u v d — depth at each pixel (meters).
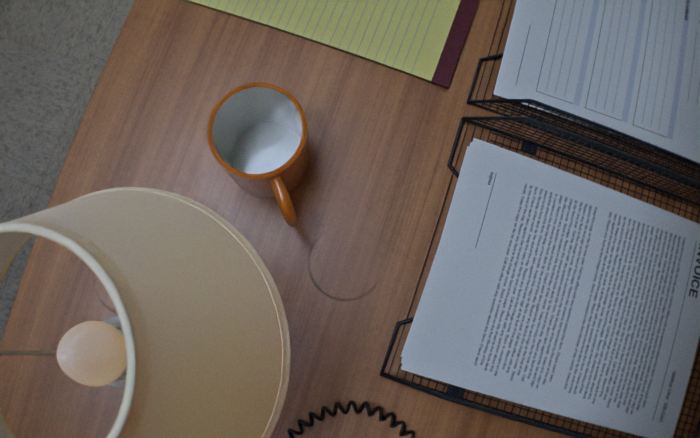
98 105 0.645
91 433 0.591
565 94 0.638
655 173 0.635
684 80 0.643
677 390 0.590
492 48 0.656
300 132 0.611
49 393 0.597
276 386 0.373
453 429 0.594
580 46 0.647
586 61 0.644
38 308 0.611
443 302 0.605
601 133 0.596
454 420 0.596
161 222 0.334
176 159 0.636
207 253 0.343
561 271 0.609
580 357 0.596
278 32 0.658
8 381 0.598
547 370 0.594
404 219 0.626
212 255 0.346
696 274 0.609
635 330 0.600
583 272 0.609
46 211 0.298
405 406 0.598
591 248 0.613
